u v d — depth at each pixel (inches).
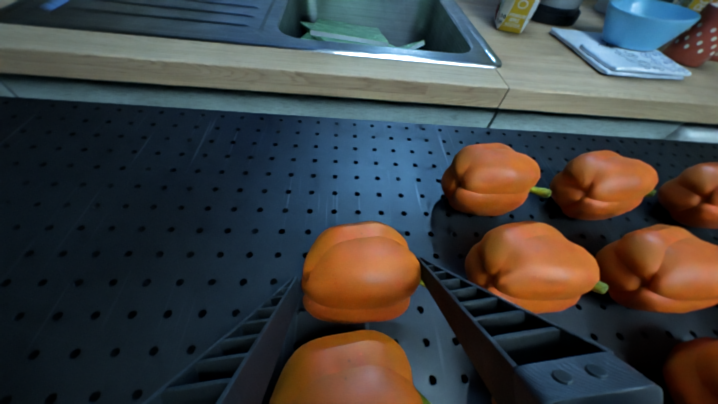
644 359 8.48
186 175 10.94
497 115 18.69
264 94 16.53
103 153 11.16
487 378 3.65
